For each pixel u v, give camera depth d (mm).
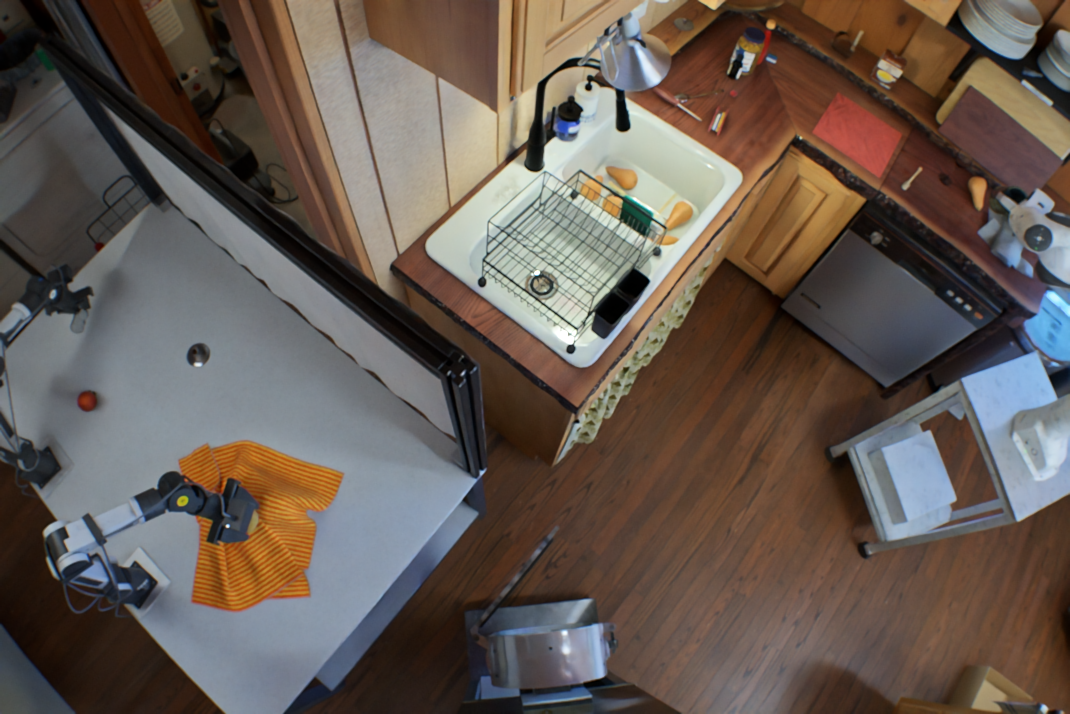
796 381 2562
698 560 2245
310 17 861
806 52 2076
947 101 1868
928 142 1946
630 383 2290
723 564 2243
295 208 2758
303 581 1353
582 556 2231
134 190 2521
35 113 1861
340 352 1593
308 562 1376
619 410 2466
